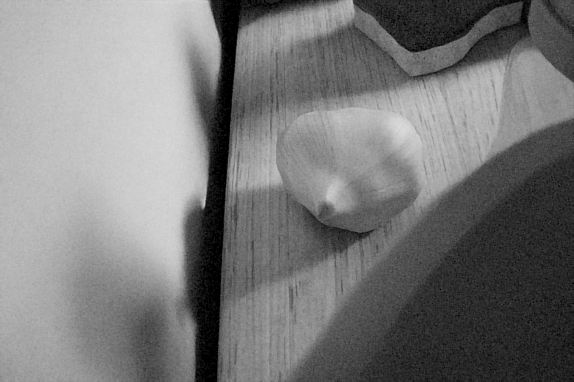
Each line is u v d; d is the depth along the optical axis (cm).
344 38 31.3
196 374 21.8
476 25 27.5
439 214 5.1
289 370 20.1
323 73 29.7
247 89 29.9
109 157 15.6
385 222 22.2
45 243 11.4
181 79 24.2
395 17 27.9
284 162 21.7
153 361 17.2
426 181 24.2
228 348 21.1
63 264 12.1
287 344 20.8
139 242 17.4
